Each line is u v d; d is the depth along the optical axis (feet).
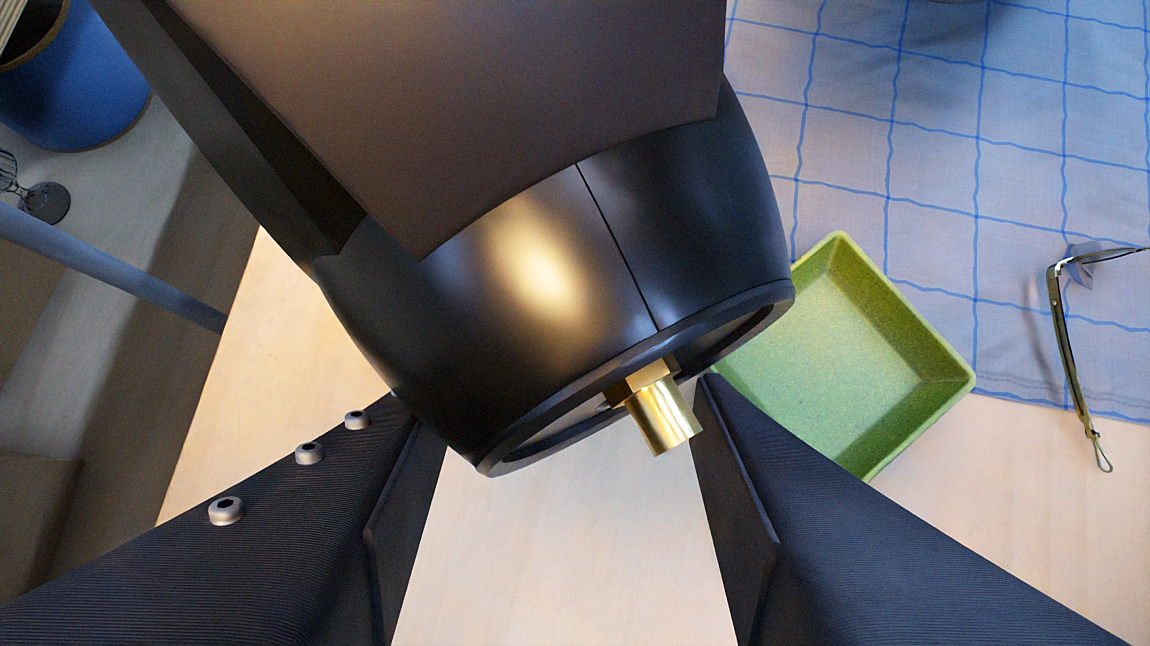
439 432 0.290
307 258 0.289
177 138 2.972
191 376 2.708
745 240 0.256
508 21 0.192
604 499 0.877
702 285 0.242
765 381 0.907
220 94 0.209
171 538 0.230
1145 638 0.864
